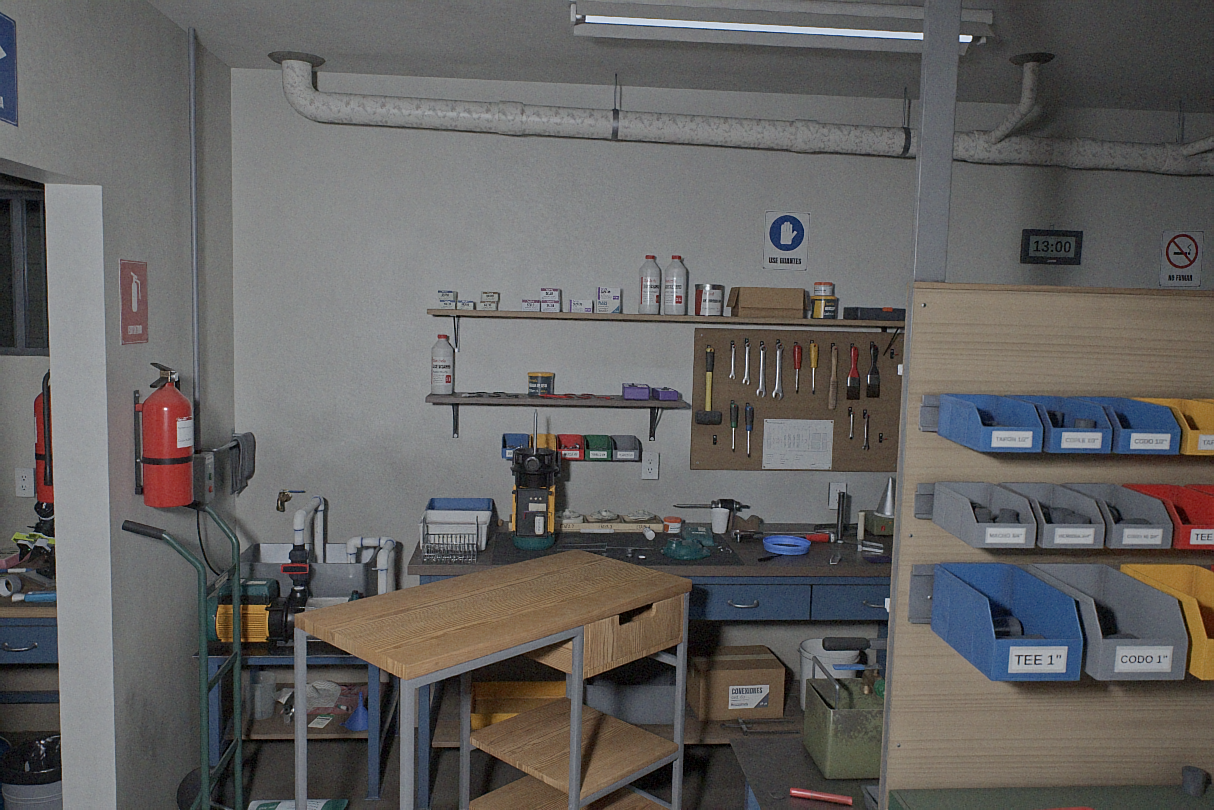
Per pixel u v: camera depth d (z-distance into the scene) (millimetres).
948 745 1803
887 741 1803
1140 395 1767
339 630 2384
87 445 2715
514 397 3784
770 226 3998
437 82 3834
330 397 3919
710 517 4101
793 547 3570
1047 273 4119
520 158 3889
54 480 2717
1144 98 3868
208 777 2907
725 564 3420
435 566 3315
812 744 2332
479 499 3989
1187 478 1791
